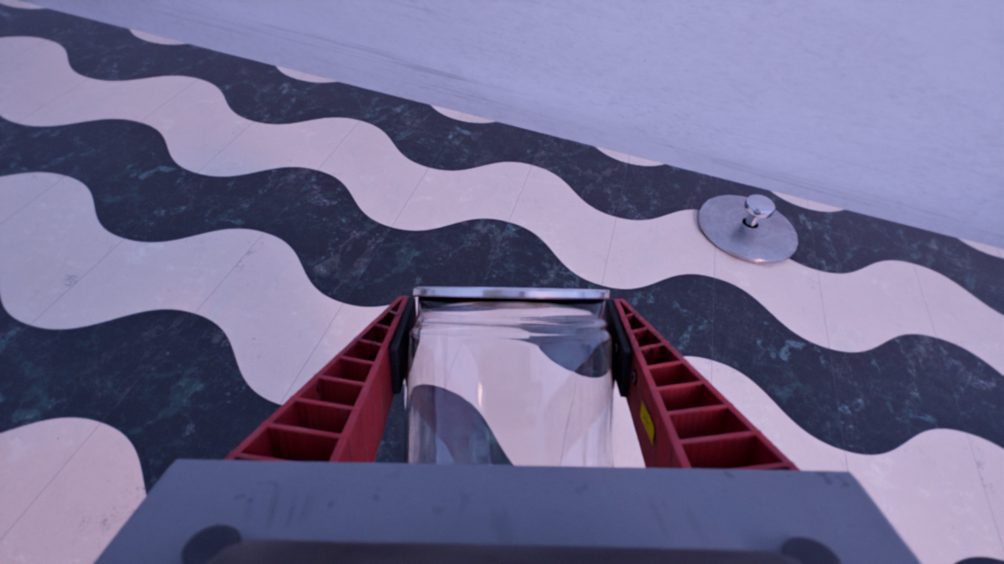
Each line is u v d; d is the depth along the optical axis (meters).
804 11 0.504
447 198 0.490
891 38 0.499
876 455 0.367
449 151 0.536
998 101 0.507
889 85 0.524
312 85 0.586
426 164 0.519
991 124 0.521
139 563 0.065
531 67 0.612
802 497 0.074
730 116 0.585
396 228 0.459
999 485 0.362
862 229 0.525
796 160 0.596
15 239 0.408
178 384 0.347
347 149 0.521
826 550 0.064
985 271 0.504
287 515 0.071
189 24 0.703
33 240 0.409
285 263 0.421
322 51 0.674
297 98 0.567
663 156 0.637
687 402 0.134
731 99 0.574
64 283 0.387
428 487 0.076
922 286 0.481
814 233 0.513
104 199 0.444
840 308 0.453
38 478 0.302
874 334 0.438
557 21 0.572
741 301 0.446
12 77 0.538
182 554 0.064
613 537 0.068
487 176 0.517
